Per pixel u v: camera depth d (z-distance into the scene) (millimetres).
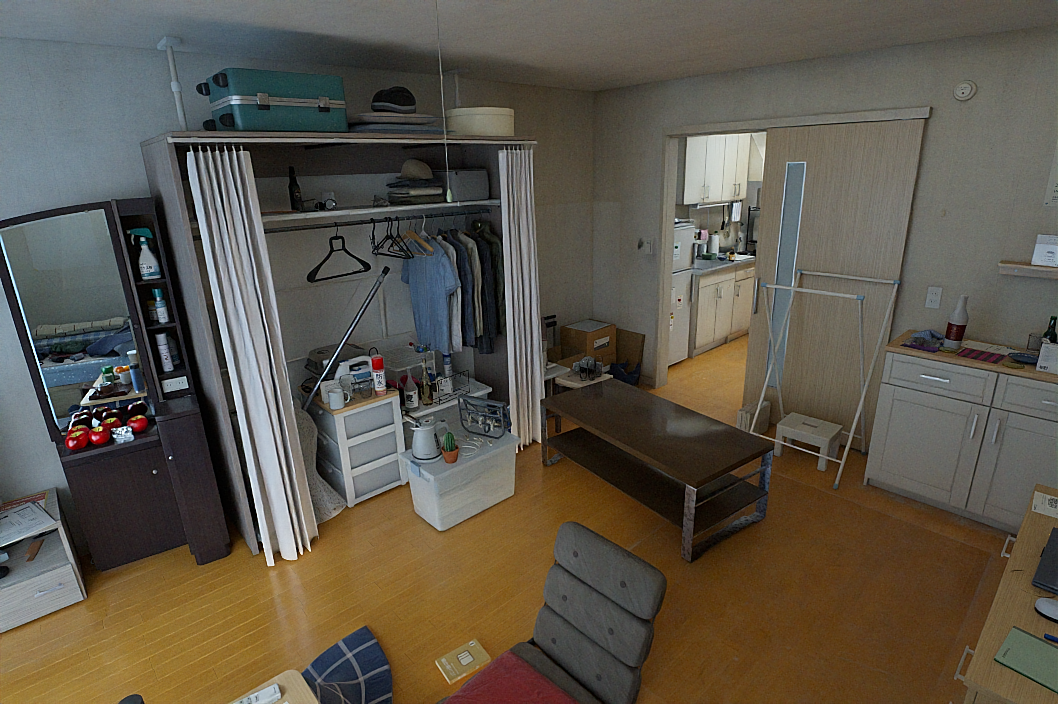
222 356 3035
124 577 2605
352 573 2608
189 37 2376
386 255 3287
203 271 2887
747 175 5788
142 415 2466
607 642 1887
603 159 4612
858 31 2626
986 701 1157
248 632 2274
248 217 2352
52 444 2593
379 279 3138
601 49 2933
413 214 3652
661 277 4405
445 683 2026
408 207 3157
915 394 2874
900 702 1885
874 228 3213
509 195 3238
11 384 2447
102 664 2125
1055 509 1729
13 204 2331
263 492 2646
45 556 2429
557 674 1936
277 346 2533
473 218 3842
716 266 5679
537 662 1986
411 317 3804
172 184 2238
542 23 2376
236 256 2307
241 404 2413
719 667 2055
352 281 3461
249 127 2255
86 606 2425
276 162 2989
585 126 4549
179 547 2817
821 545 2698
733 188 5635
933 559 2569
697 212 5927
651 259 4484
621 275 4749
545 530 2886
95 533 2558
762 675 2015
